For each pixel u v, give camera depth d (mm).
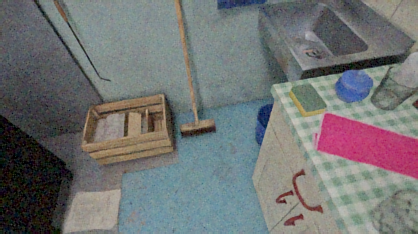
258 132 1413
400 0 724
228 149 1501
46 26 994
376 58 724
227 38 1258
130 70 1307
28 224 1004
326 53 949
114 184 1382
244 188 1331
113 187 1370
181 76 1419
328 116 596
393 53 727
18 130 1039
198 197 1311
